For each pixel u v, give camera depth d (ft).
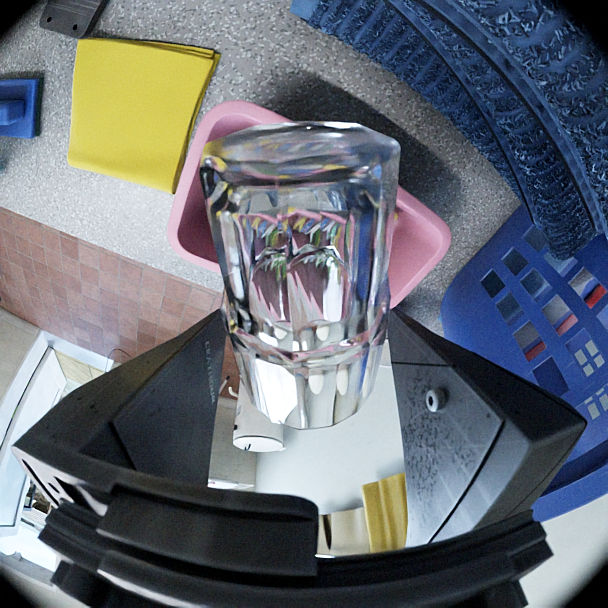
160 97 0.504
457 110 0.414
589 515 0.776
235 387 7.463
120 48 0.375
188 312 5.290
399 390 0.297
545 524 1.076
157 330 5.700
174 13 0.351
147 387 0.173
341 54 0.467
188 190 0.538
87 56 0.356
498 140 0.412
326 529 3.229
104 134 0.544
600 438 0.896
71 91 0.433
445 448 0.185
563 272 0.911
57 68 0.363
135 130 0.556
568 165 0.258
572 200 0.339
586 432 1.014
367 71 0.495
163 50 0.409
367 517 2.577
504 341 0.625
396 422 3.264
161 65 0.440
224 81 0.510
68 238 3.856
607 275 0.357
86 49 0.337
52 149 0.543
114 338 5.937
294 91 0.540
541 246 0.787
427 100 0.444
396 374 0.309
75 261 4.231
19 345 5.009
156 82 0.472
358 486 3.325
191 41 0.419
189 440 0.230
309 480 4.433
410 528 0.218
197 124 0.586
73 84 0.403
